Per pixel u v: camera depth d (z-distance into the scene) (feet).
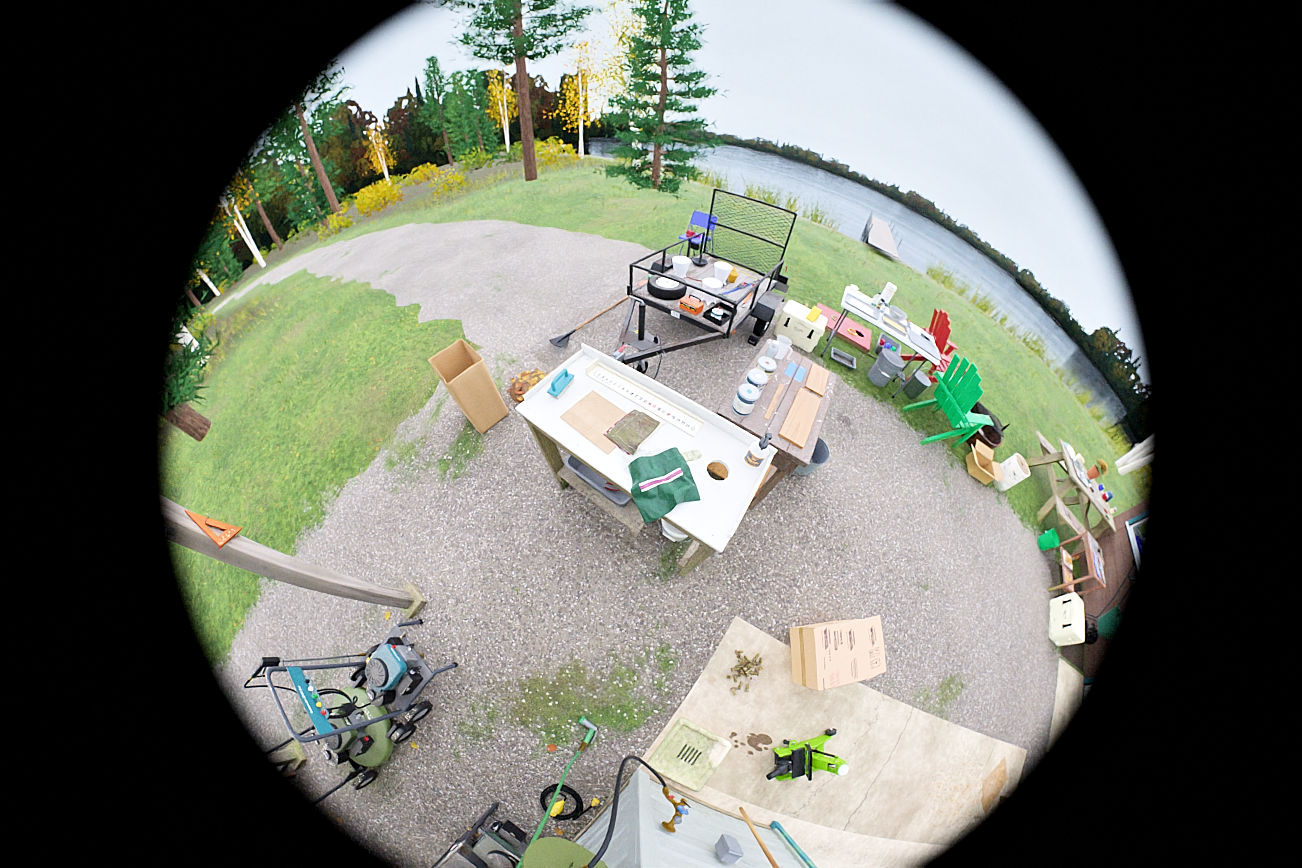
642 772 3.318
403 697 3.167
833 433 8.025
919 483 7.228
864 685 4.320
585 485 5.755
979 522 6.489
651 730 3.991
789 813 2.846
